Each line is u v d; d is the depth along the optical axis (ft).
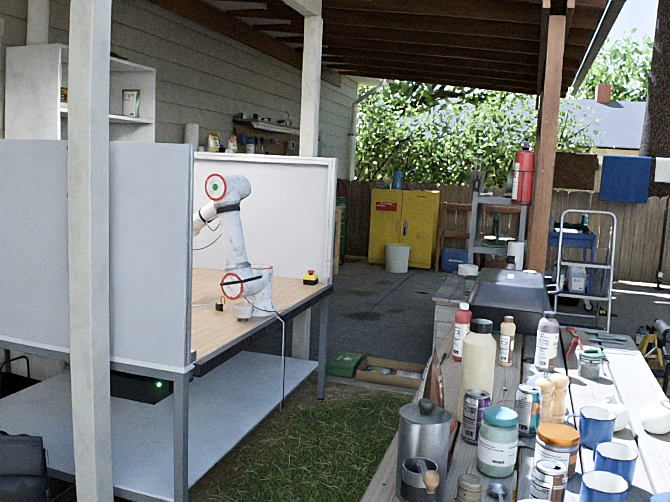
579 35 15.166
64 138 12.254
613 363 6.834
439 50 19.993
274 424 10.387
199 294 9.768
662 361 14.384
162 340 6.345
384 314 18.483
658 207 25.182
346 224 29.706
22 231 6.768
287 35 21.405
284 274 11.582
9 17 10.737
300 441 9.805
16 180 6.718
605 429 4.574
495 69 21.284
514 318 6.992
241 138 19.426
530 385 4.924
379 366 13.431
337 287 22.250
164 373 6.445
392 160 35.032
